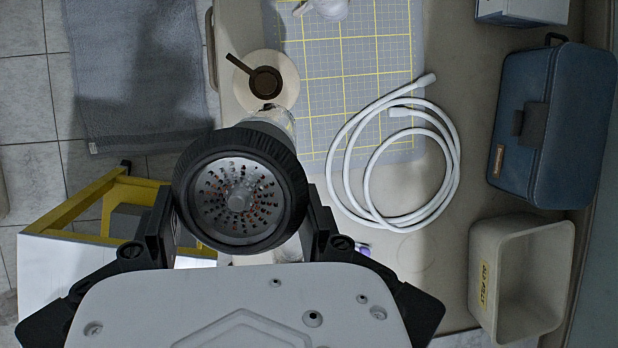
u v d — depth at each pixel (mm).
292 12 464
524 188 487
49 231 659
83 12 1157
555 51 435
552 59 437
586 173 471
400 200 555
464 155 559
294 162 165
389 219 552
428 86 523
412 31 499
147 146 1296
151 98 1262
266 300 109
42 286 645
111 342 93
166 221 156
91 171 1285
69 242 638
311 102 495
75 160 1265
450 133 546
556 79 433
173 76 1260
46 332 114
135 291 108
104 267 139
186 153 164
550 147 449
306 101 493
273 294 111
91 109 1232
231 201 163
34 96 1192
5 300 1320
